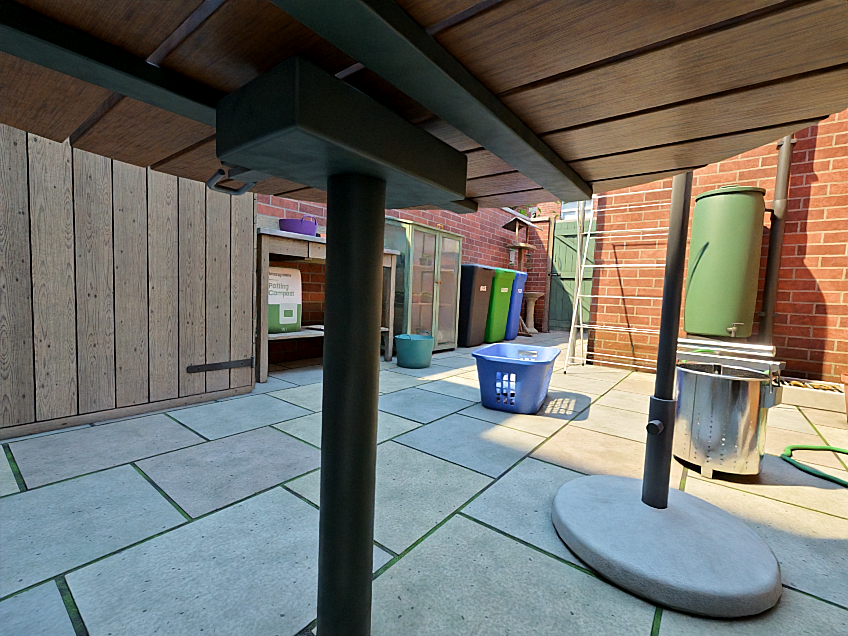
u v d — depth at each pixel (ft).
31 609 2.083
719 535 2.628
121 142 1.305
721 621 2.195
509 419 5.625
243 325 6.220
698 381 4.037
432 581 2.401
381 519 3.028
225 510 3.062
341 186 0.942
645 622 2.165
